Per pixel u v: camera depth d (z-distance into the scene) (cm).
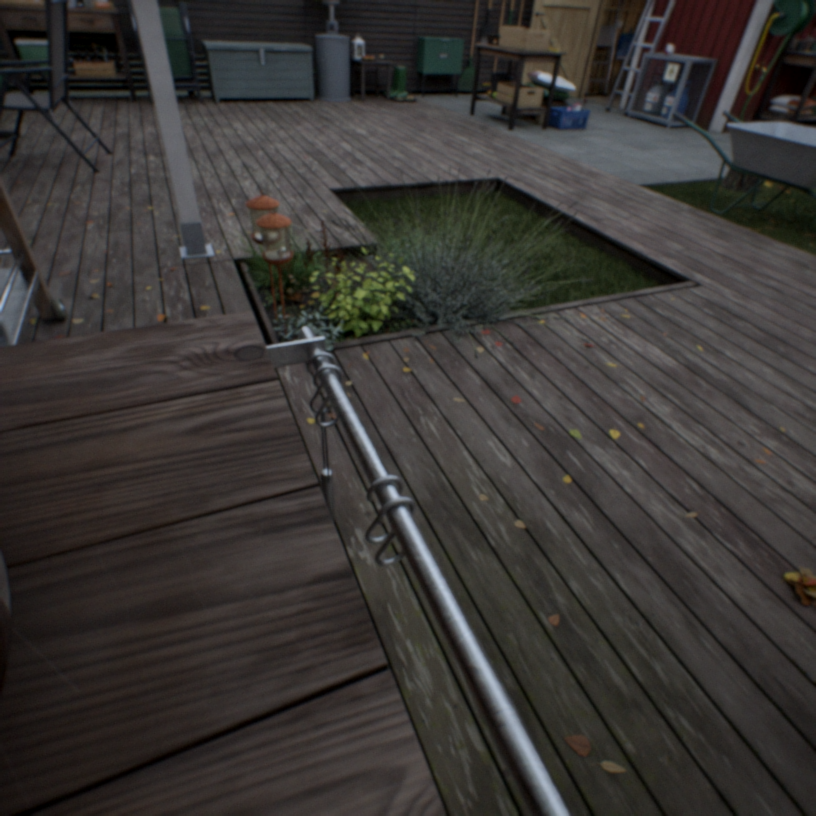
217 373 40.8
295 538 28.9
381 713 22.1
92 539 28.2
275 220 191.8
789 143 328.7
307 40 683.7
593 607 124.8
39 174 373.2
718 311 254.1
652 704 108.9
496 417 180.3
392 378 195.6
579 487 156.8
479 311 231.3
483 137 554.8
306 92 668.8
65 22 365.8
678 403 192.1
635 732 103.6
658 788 96.3
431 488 152.6
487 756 99.1
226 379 40.2
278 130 530.7
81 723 21.2
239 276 283.7
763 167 352.3
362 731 21.5
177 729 21.2
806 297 272.5
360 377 195.1
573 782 97.3
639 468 163.8
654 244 323.6
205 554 27.8
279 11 653.9
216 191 363.0
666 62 687.5
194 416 36.6
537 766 22.7
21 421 35.3
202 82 666.3
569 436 174.3
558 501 151.0
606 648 117.0
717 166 502.1
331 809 19.4
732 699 109.6
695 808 94.2
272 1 645.3
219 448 34.2
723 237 340.3
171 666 23.1
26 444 33.6
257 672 23.1
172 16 582.4
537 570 132.2
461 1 727.4
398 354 209.8
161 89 228.0
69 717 21.3
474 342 219.4
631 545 140.7
